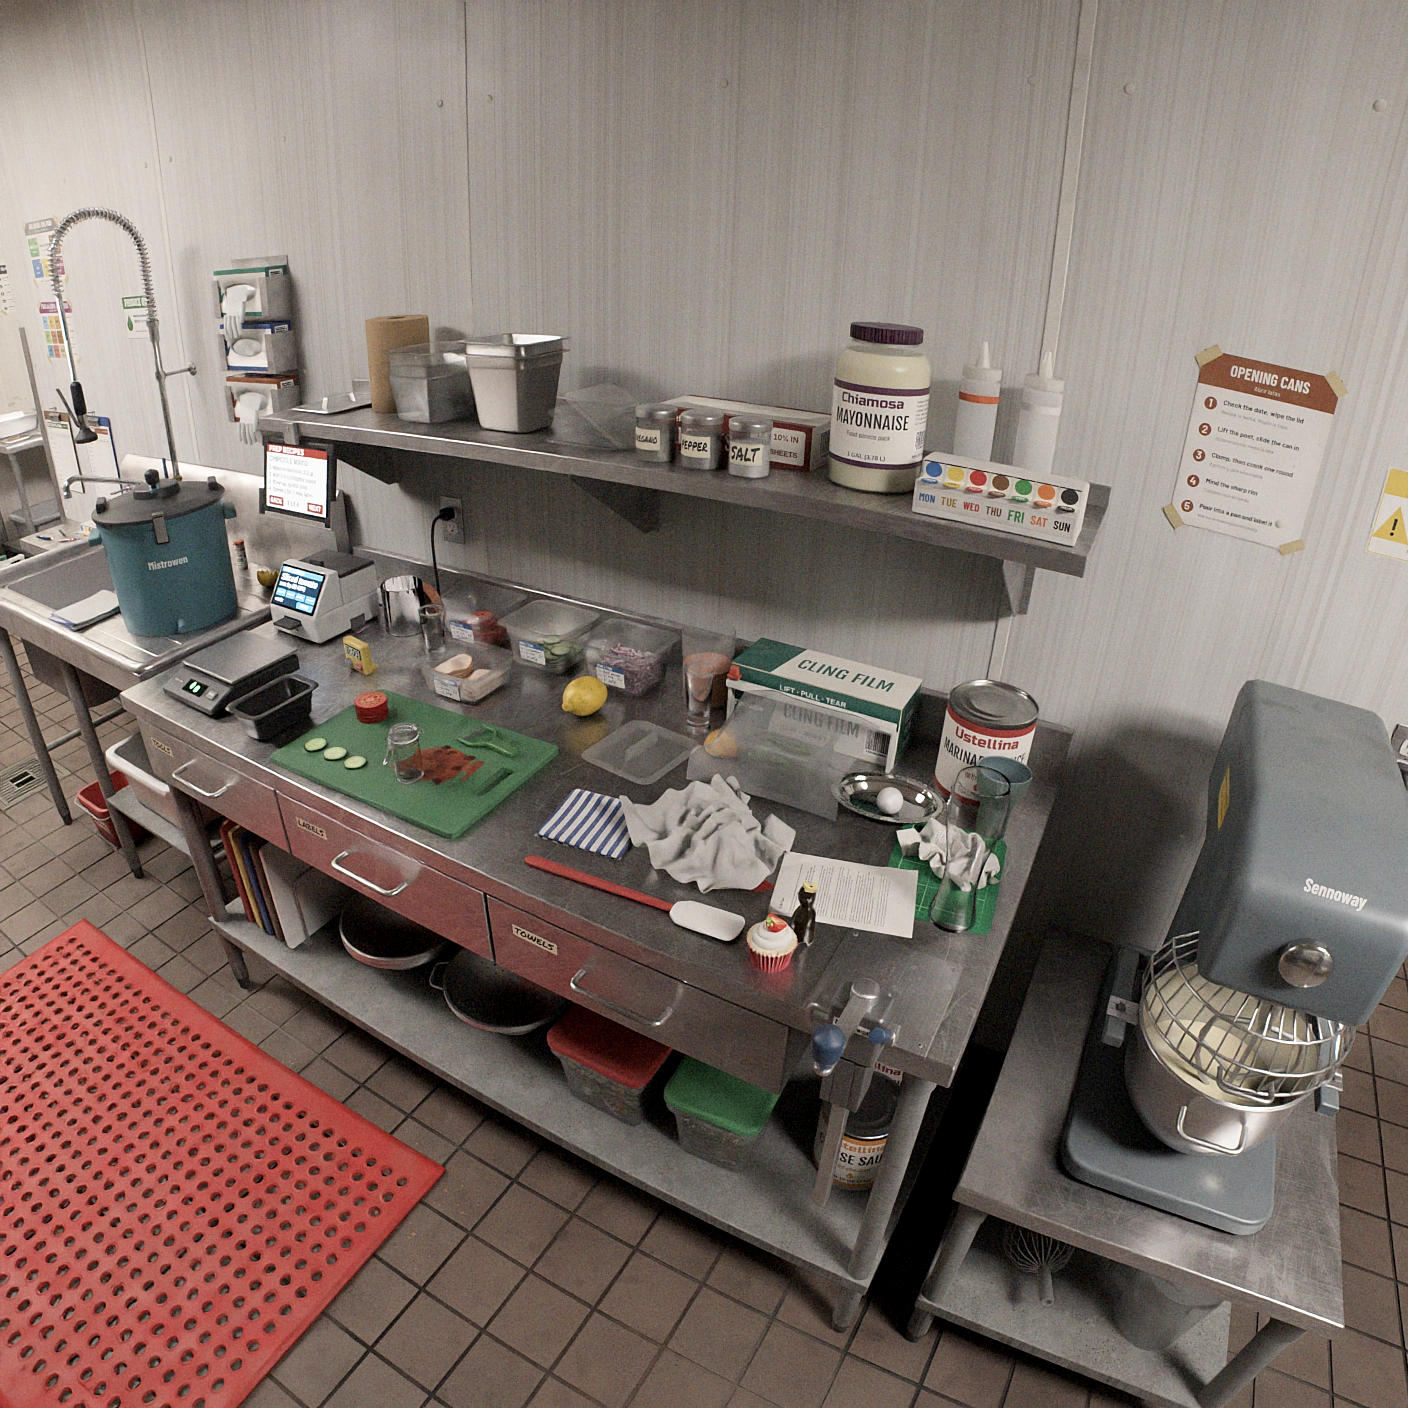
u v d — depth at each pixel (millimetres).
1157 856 1611
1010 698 1510
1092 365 1313
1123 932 1714
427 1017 1915
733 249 1514
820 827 1470
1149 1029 1276
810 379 1557
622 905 1293
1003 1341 1374
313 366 2145
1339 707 1161
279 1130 1872
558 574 2039
